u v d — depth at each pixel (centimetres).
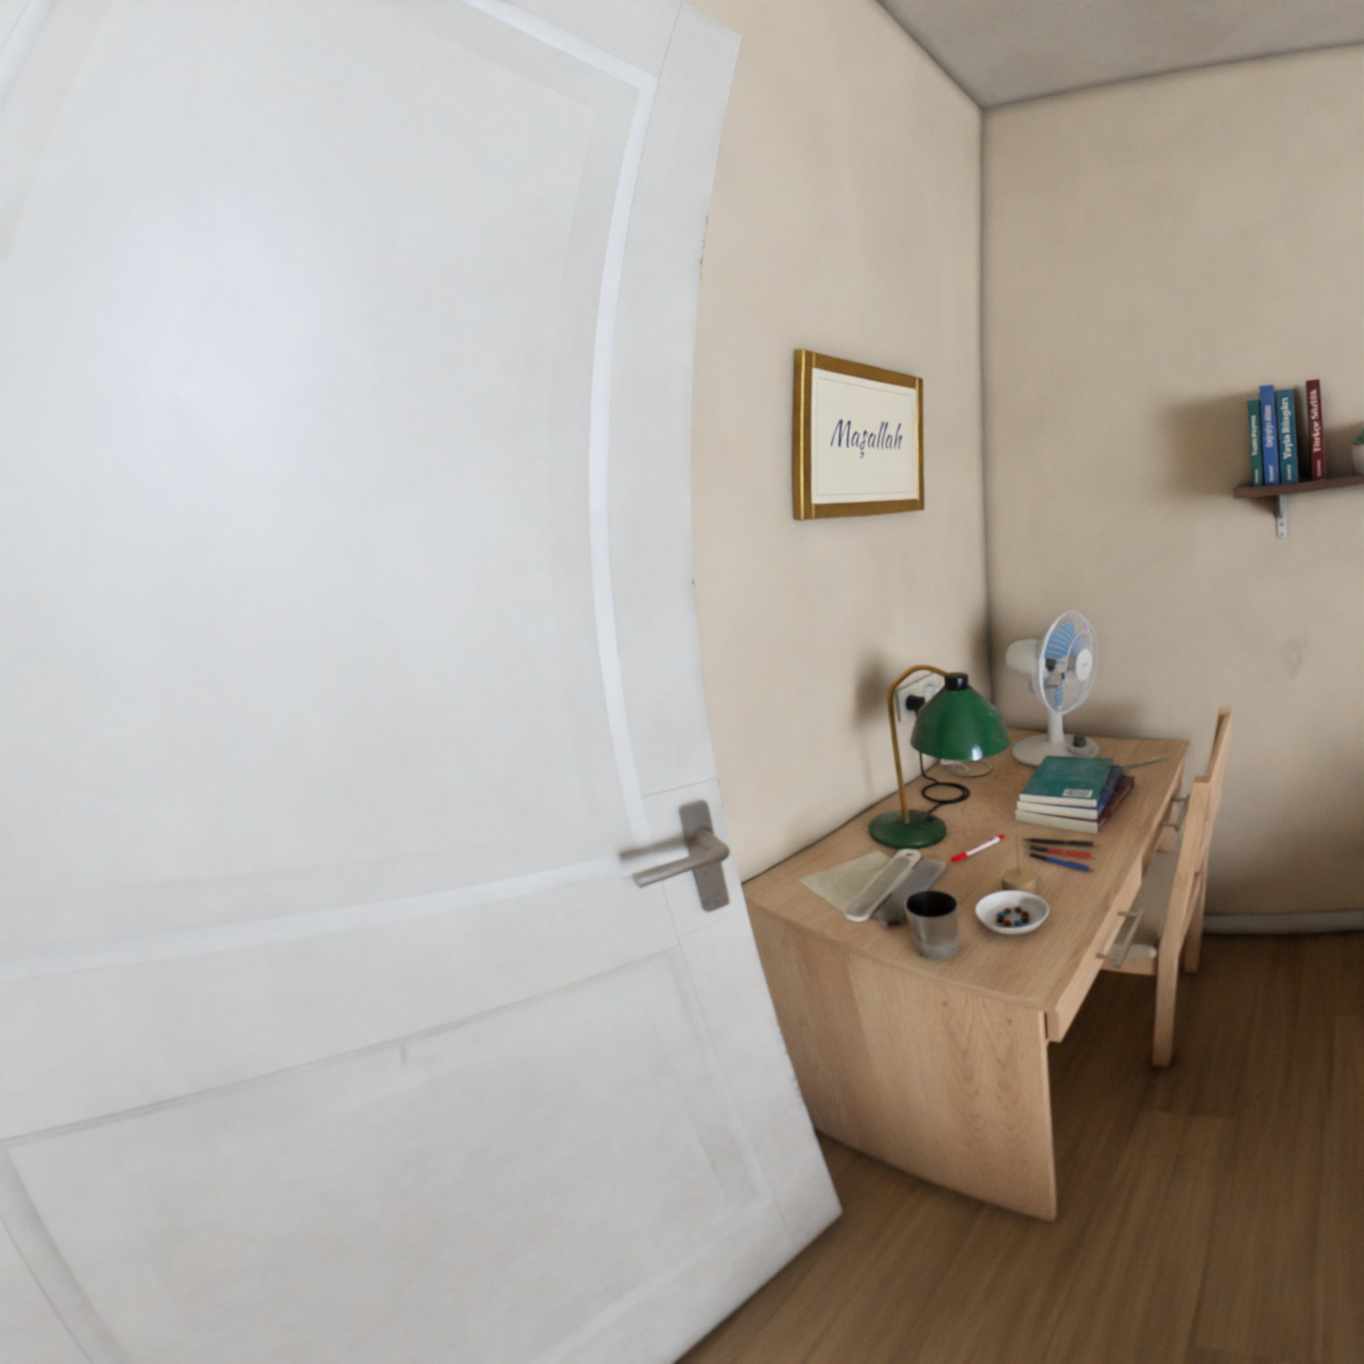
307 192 29.7
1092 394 170.7
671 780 47.1
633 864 37.8
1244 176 173.0
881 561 124.3
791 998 50.2
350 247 33.5
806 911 58.1
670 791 46.3
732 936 41.7
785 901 59.6
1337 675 127.7
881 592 121.8
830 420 115.5
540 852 30.5
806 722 90.7
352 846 15.3
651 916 35.5
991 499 171.5
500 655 37.3
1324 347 153.8
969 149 195.2
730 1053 30.1
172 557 12.6
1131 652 147.0
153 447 13.5
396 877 17.0
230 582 16.6
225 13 20.7
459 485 39.6
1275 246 165.0
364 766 20.3
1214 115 180.6
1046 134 197.0
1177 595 148.1
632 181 64.1
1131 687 143.8
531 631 41.3
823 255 124.4
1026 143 198.5
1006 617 160.2
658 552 57.4
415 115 40.3
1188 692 138.8
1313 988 76.1
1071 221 186.4
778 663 89.7
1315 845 111.5
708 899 42.0
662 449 61.6
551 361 52.0
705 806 48.6
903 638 124.7
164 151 16.5
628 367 60.0
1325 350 153.5
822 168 127.2
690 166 71.8
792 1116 28.3
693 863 39.4
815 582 104.3
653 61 67.8
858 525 120.0
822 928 54.6
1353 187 161.7
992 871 76.2
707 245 95.5
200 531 15.5
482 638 36.4
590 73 60.5
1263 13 160.5
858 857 76.9
